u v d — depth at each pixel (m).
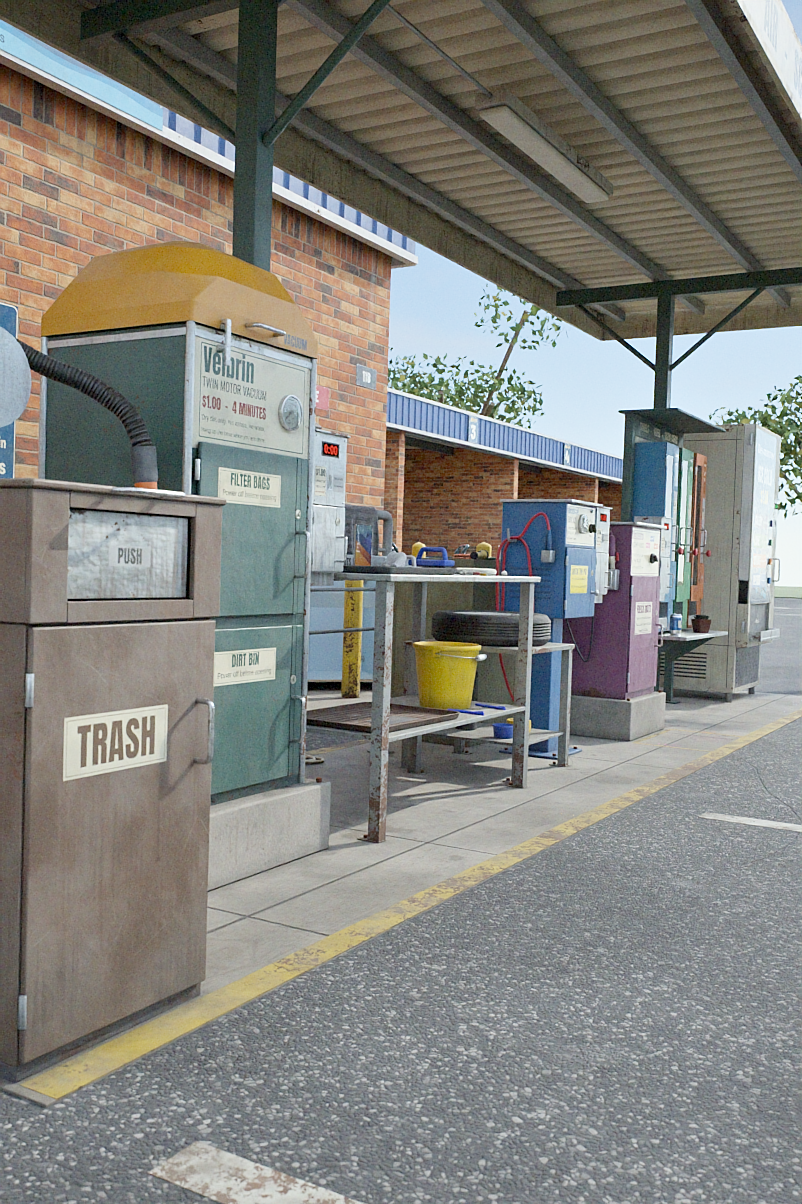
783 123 4.807
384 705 3.310
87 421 2.894
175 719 2.008
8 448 5.894
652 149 5.181
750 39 4.107
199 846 2.080
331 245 8.381
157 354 2.769
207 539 2.058
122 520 1.889
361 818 3.634
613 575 5.475
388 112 4.888
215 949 2.374
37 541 1.715
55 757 1.769
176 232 6.928
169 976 2.025
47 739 1.753
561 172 5.106
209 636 2.078
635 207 6.041
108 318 2.835
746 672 7.515
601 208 6.115
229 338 2.789
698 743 5.475
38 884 1.750
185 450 2.714
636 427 6.336
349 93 4.692
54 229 6.099
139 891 1.947
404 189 5.662
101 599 2.236
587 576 5.023
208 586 2.066
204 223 7.147
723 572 7.245
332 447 3.261
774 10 3.876
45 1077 1.769
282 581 3.055
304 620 3.175
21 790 1.732
